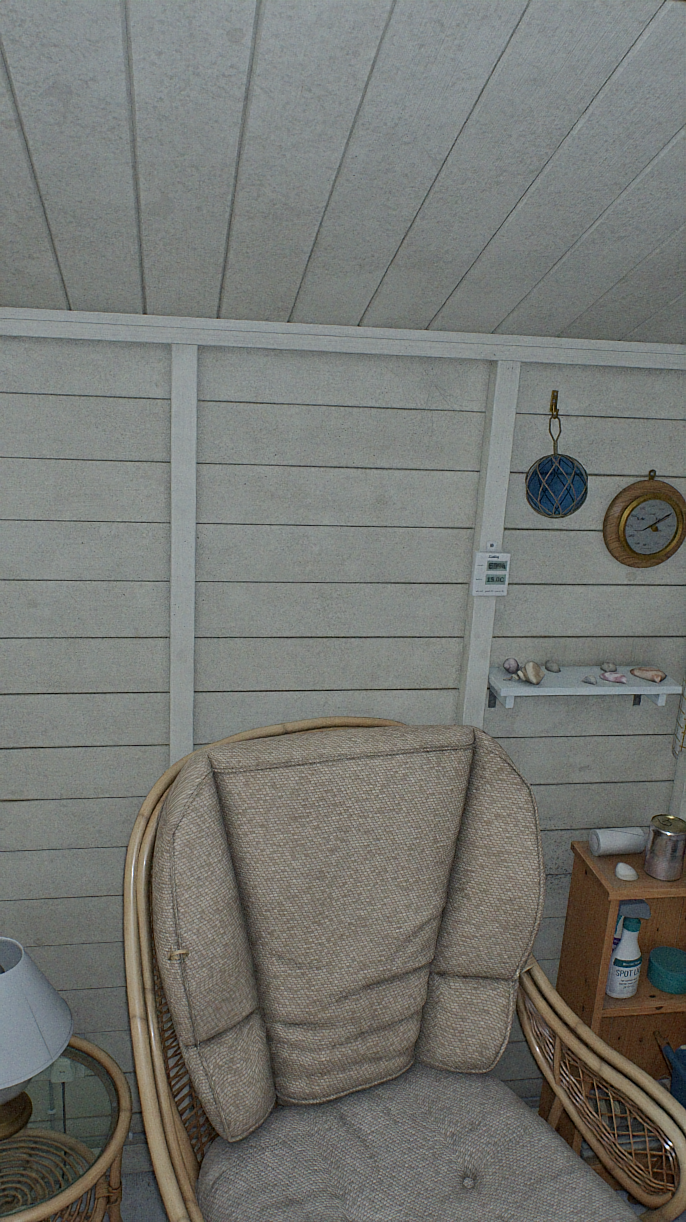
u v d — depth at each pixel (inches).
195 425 66.32
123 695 72.96
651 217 50.86
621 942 78.83
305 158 44.77
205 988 61.47
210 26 35.66
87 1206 68.75
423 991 71.08
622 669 78.46
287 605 73.08
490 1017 71.50
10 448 66.42
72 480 67.73
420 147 43.94
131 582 70.57
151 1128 57.89
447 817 70.34
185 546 68.65
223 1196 61.42
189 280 58.29
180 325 64.26
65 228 51.45
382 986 68.99
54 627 70.59
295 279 58.31
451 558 74.16
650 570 77.29
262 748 66.20
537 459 72.99
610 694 74.59
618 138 43.36
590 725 80.54
